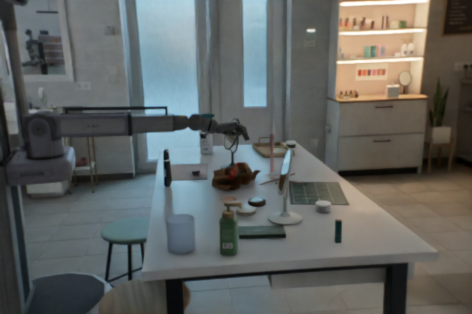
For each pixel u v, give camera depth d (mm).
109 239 2270
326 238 1473
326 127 4996
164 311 1641
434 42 5044
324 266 1346
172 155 2639
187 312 2469
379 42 4951
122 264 3027
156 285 1818
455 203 4052
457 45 5083
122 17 4786
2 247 1927
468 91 5186
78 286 2256
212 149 2650
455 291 2656
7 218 1906
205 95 5006
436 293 2633
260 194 1916
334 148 4851
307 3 4787
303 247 1410
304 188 1977
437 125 4982
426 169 5120
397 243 1433
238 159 2515
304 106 5032
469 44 5096
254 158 2530
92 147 4859
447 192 4344
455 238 3347
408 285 2715
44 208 4125
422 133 4849
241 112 5166
